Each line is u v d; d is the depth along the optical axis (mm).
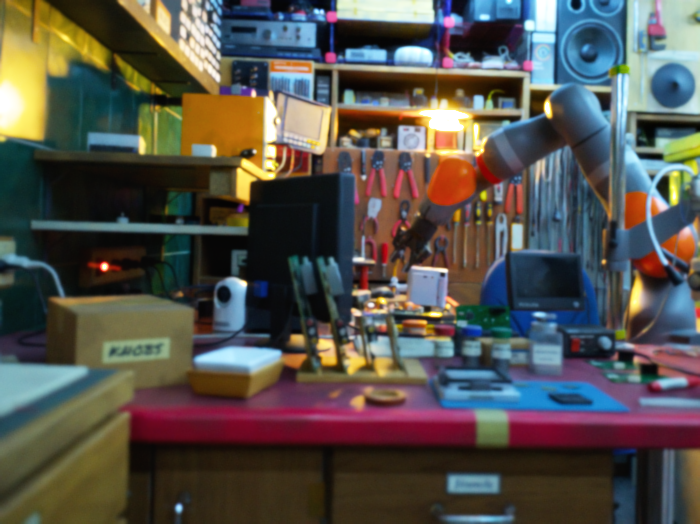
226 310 1497
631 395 988
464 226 2939
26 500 511
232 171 1494
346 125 3293
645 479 1430
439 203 1920
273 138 2255
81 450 619
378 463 872
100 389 680
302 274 1134
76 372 711
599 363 1232
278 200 1351
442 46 3172
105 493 682
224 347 1292
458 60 3033
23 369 714
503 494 879
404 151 2921
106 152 1471
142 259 2111
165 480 855
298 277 1088
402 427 842
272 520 861
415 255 1981
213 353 956
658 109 3002
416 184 2933
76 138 1689
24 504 508
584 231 2905
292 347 1258
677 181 2685
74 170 1683
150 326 943
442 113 2972
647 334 1622
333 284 1136
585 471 886
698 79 3016
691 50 3018
